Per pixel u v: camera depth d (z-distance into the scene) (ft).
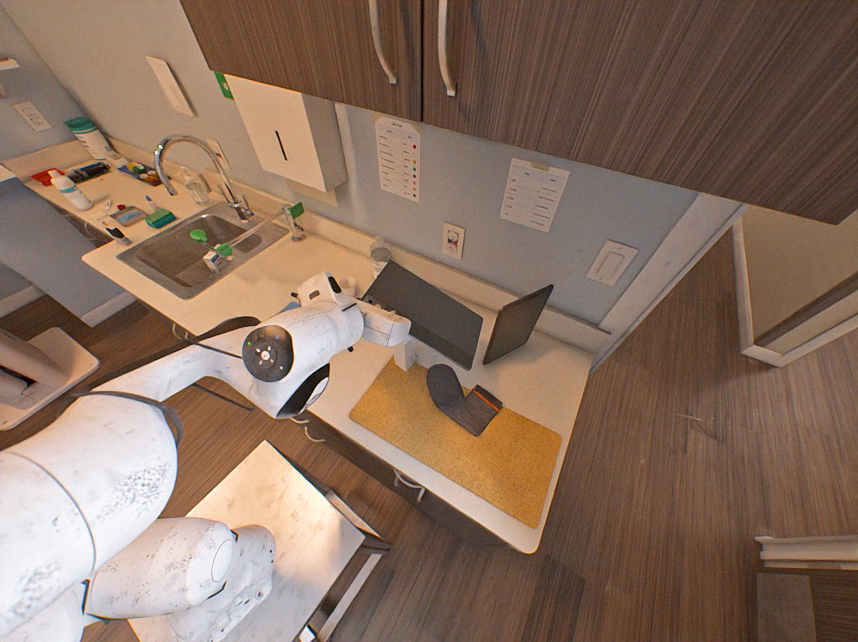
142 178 5.128
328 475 4.989
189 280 4.284
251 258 3.807
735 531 4.623
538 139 1.128
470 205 2.666
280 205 4.071
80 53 4.146
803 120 0.789
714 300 7.604
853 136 0.767
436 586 4.166
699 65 0.815
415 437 2.481
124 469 0.745
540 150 1.150
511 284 3.048
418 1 1.028
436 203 2.837
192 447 5.216
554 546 4.466
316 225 3.962
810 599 3.547
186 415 5.555
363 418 2.570
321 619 3.944
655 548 4.474
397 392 2.721
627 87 0.914
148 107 4.204
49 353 6.177
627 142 1.002
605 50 0.884
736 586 4.228
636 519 4.694
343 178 3.120
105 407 0.849
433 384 2.760
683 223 1.923
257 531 2.273
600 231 2.254
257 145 3.049
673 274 2.172
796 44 0.719
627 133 0.987
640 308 2.479
